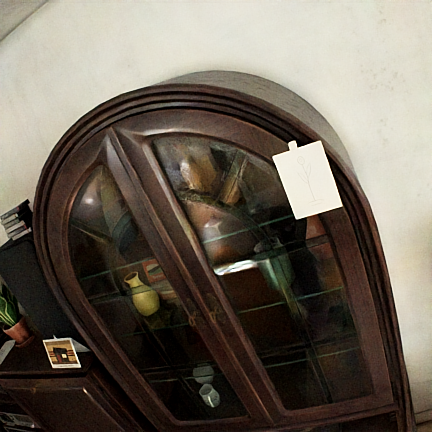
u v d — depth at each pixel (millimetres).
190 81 808
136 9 1067
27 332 1538
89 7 1086
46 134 1339
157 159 846
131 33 1108
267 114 742
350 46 992
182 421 1292
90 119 818
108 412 1313
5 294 1479
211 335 1033
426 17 886
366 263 852
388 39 951
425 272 1260
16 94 1286
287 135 762
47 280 1079
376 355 950
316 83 1067
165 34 1091
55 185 920
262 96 780
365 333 923
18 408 1821
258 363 1059
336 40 994
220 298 969
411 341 1412
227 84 807
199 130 779
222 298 973
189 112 766
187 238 905
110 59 1161
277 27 1015
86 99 1243
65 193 924
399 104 1033
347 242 820
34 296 1264
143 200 874
